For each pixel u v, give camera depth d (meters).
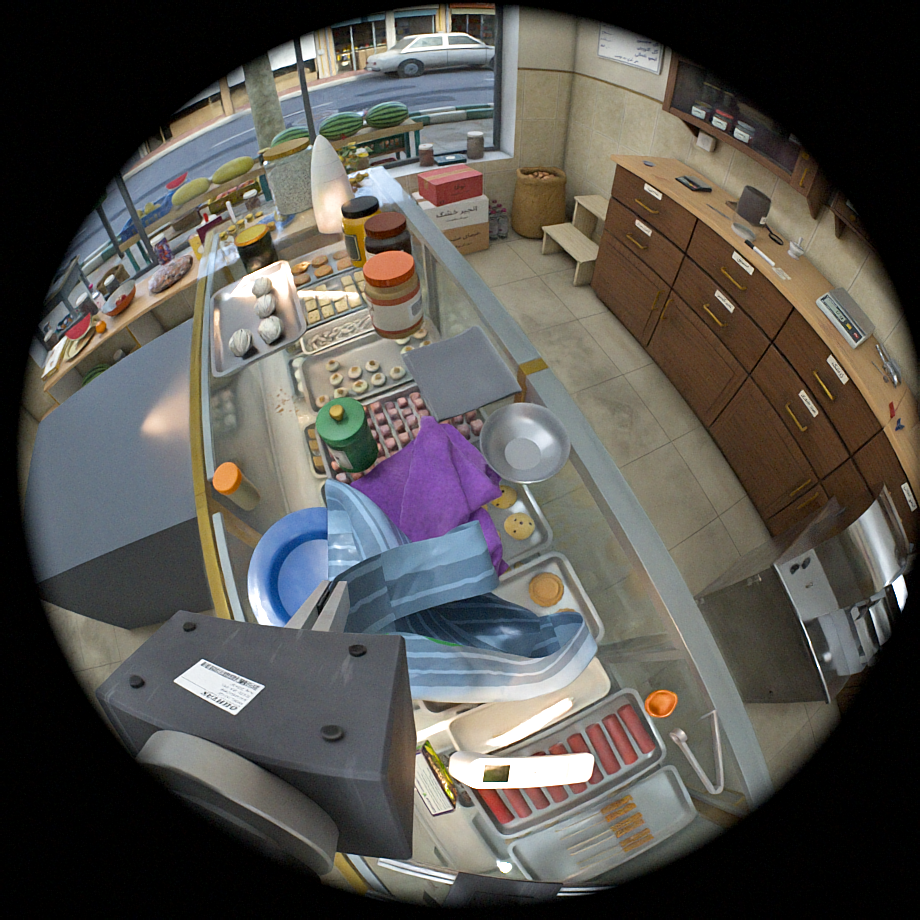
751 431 1.379
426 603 0.297
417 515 0.523
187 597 1.172
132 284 1.521
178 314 1.971
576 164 2.150
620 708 0.628
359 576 0.260
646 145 1.549
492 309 0.733
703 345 1.470
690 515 1.547
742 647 1.019
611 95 1.486
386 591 0.281
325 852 0.058
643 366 1.907
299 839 0.056
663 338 1.697
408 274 0.585
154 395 0.967
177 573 0.990
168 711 0.073
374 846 0.076
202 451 0.605
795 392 1.092
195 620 0.128
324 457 0.858
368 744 0.082
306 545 0.520
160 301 1.499
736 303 1.216
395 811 0.074
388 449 0.863
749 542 1.478
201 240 1.485
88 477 0.836
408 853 0.078
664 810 0.507
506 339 0.697
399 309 0.623
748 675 1.002
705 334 1.436
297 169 0.818
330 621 0.181
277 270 0.797
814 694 0.677
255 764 0.068
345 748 0.079
